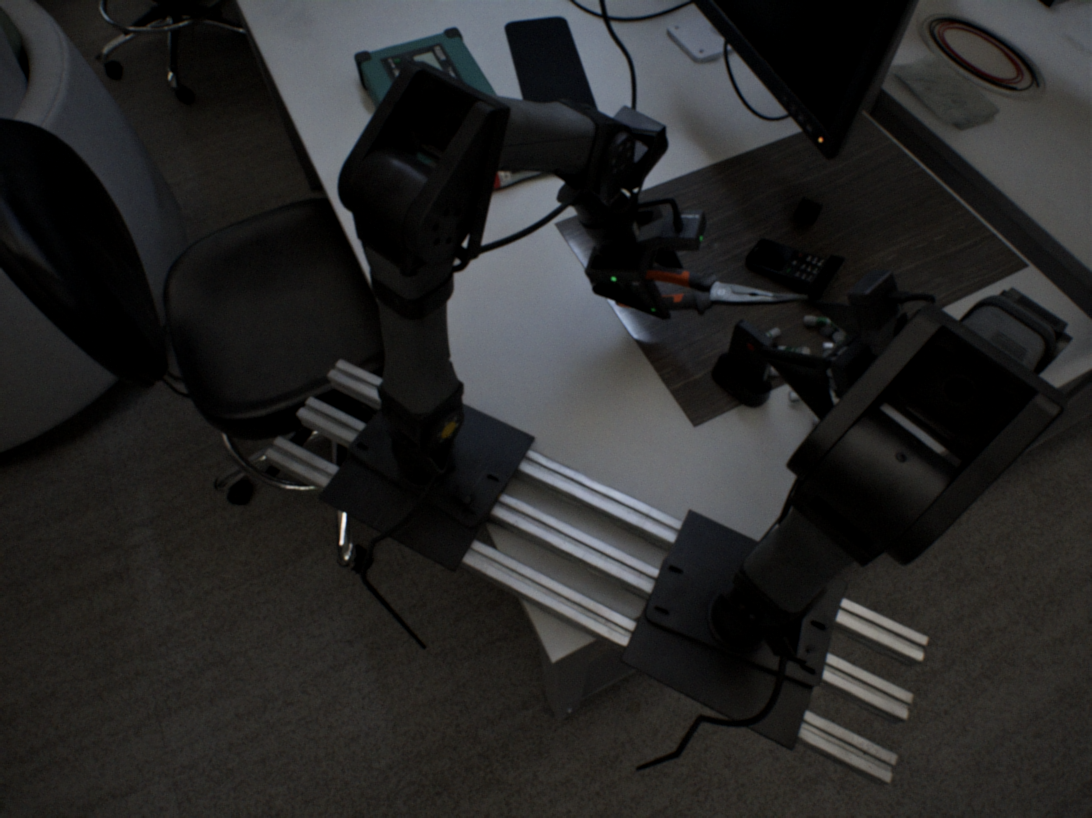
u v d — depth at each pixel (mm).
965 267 1017
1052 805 1376
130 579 1626
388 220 500
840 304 741
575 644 757
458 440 842
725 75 1248
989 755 1425
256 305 1283
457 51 1194
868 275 641
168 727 1465
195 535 1680
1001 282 1006
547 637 761
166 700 1492
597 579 793
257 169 2320
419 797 1399
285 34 1323
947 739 1442
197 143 2390
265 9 1367
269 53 1293
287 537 1677
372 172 501
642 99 1215
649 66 1262
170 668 1525
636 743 1447
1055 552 1642
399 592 1609
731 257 1028
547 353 948
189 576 1630
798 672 697
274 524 1694
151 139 2404
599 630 735
